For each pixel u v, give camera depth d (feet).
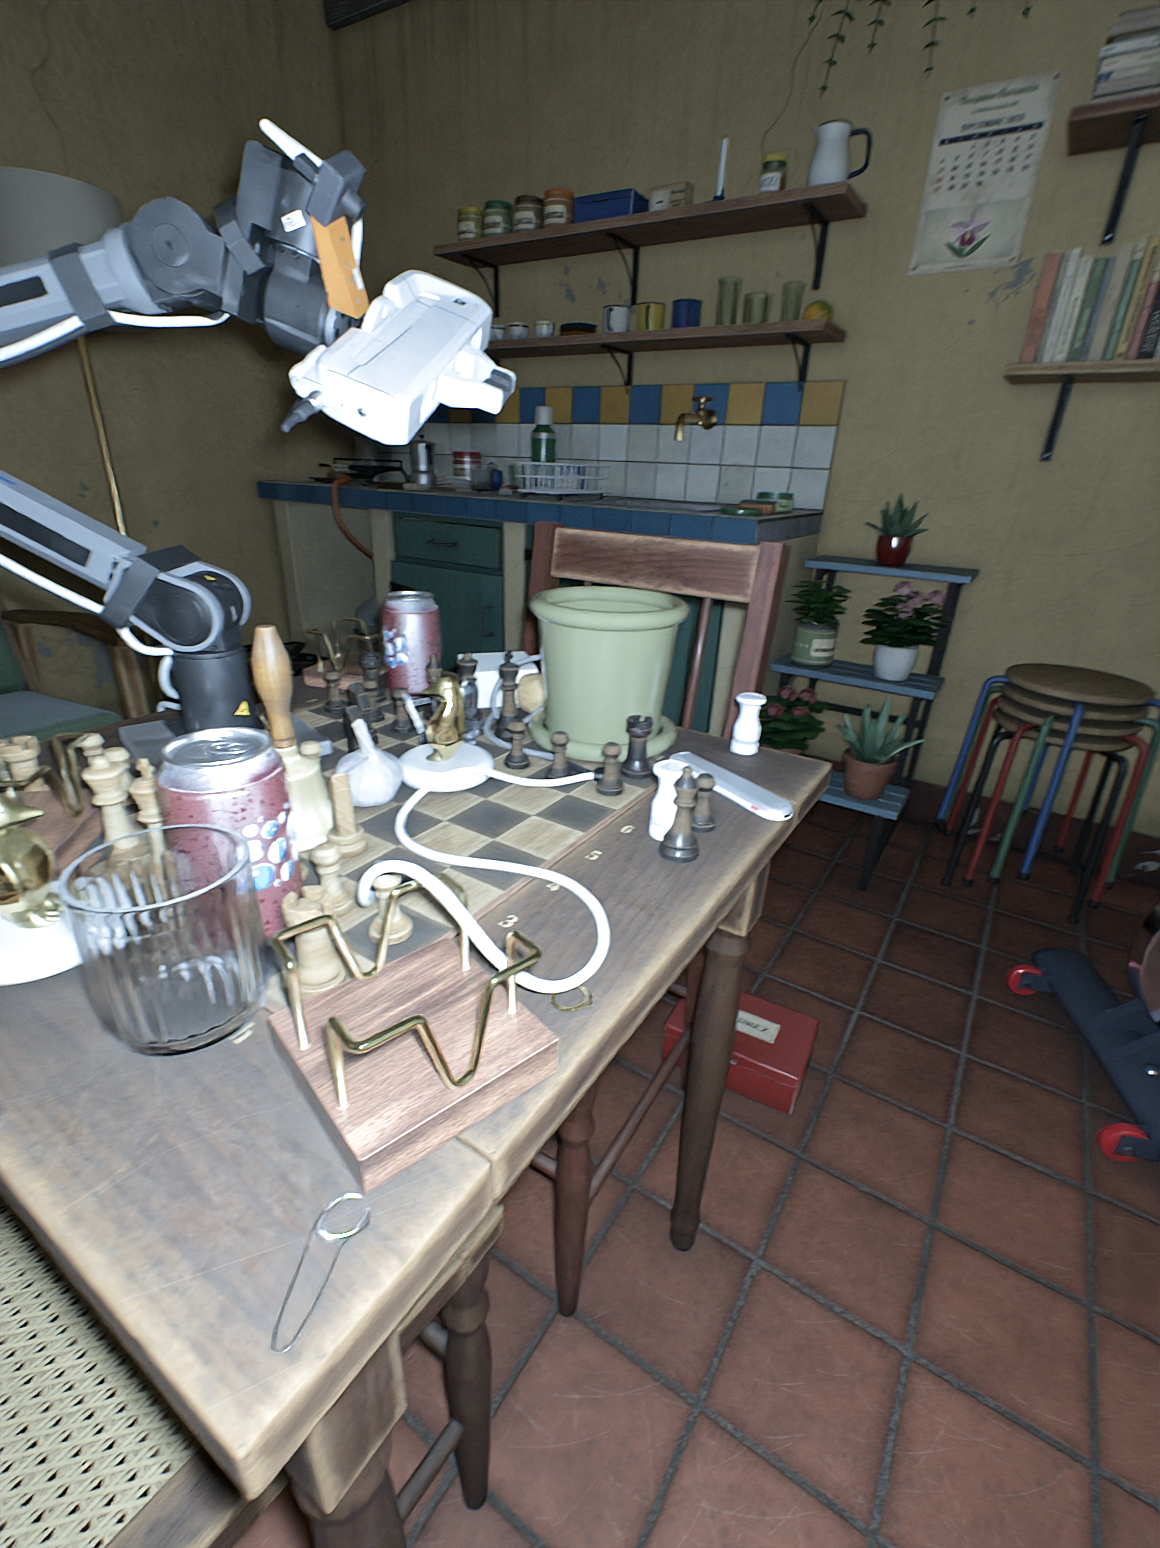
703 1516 2.433
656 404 7.480
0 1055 1.104
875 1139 3.839
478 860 1.656
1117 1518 2.468
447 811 1.924
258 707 2.502
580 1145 2.524
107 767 1.499
